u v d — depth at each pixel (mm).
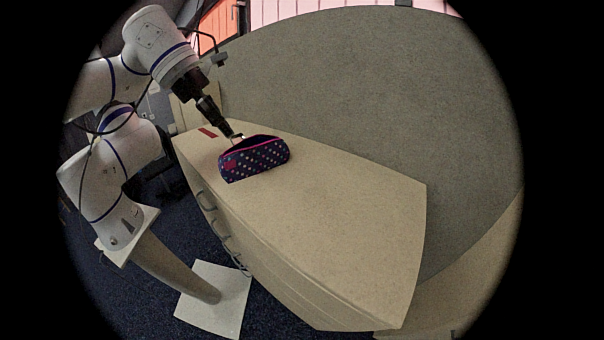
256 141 461
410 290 166
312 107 575
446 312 231
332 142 592
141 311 570
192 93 230
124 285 677
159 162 1489
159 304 677
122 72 144
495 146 179
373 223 292
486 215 242
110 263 776
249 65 673
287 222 303
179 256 1063
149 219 362
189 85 219
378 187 388
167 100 2047
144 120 355
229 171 382
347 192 374
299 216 316
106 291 538
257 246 342
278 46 515
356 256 236
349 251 245
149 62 153
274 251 277
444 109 268
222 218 505
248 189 386
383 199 349
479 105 182
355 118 481
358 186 393
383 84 362
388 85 353
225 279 954
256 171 432
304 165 478
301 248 255
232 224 422
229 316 731
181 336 537
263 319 747
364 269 214
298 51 478
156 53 147
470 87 182
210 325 653
